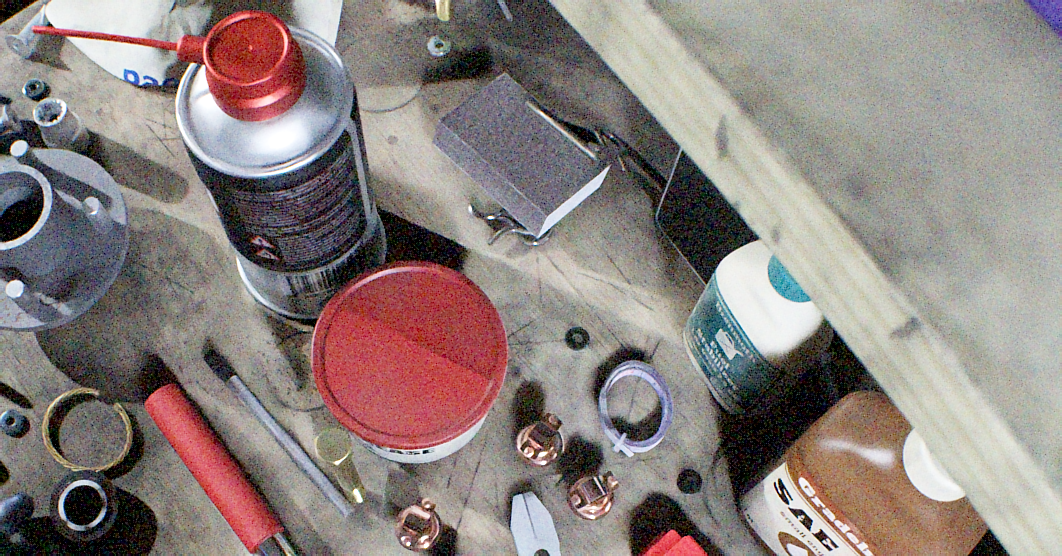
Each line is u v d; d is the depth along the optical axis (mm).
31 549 694
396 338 648
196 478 688
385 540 697
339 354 645
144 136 756
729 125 262
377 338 648
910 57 259
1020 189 251
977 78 258
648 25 264
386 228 742
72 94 764
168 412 686
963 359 242
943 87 257
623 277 735
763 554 697
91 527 682
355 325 649
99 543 695
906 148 253
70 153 710
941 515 505
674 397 718
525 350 724
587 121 760
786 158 252
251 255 644
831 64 258
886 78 257
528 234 732
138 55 744
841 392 720
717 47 258
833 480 538
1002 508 259
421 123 759
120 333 725
